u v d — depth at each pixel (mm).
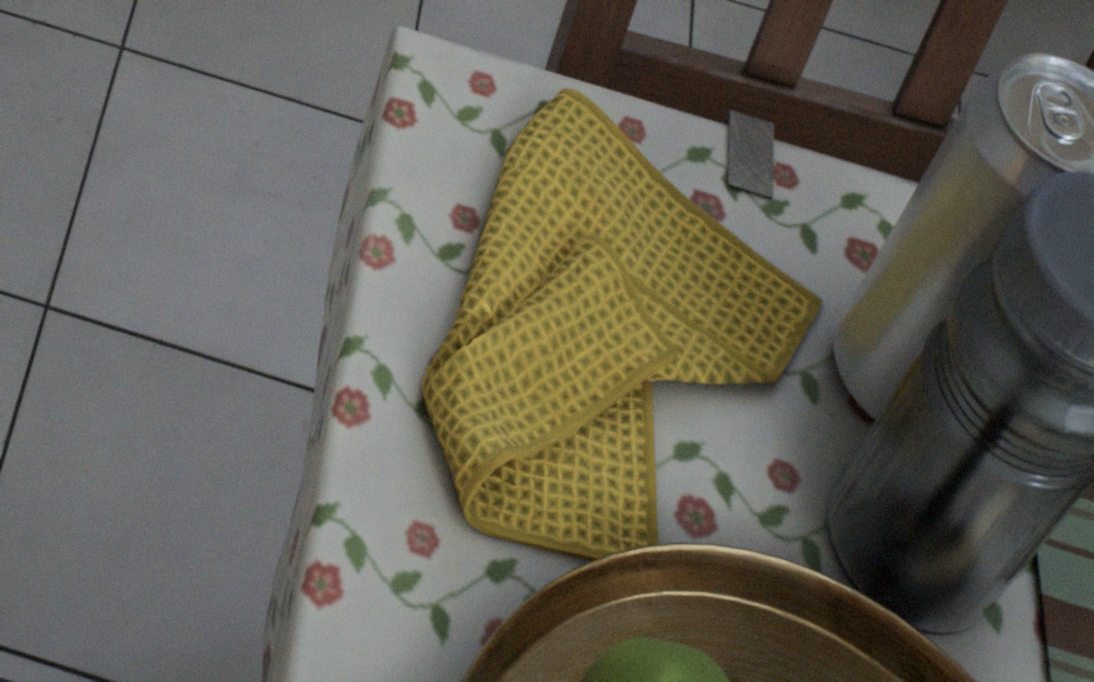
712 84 1143
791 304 885
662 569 784
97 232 1830
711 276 888
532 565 790
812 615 790
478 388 812
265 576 1646
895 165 1154
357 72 1997
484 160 913
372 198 890
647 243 889
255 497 1689
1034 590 820
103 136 1898
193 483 1688
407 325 850
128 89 1938
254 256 1841
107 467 1684
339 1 2052
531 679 758
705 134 943
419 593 775
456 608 774
